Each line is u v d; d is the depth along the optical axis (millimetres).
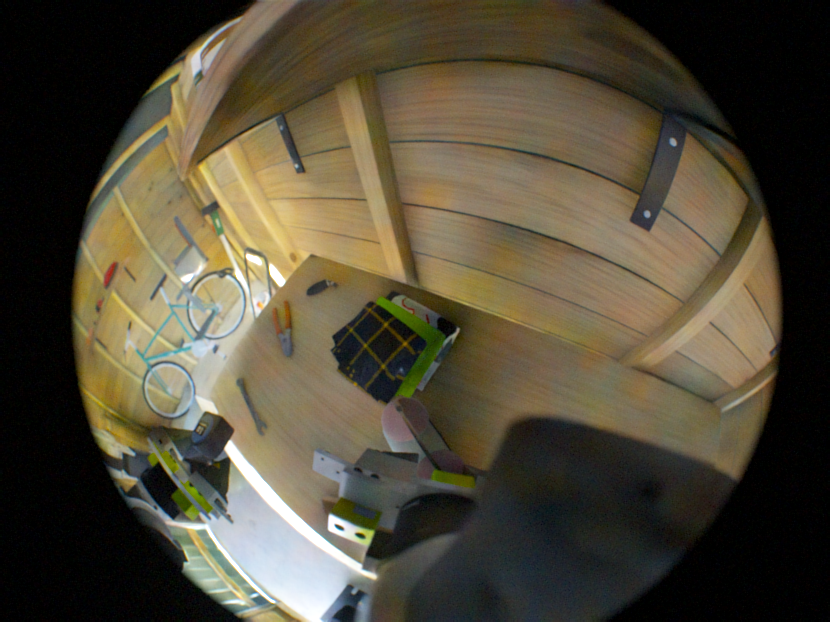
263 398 369
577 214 232
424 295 473
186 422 343
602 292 299
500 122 188
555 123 155
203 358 1513
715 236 86
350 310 473
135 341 667
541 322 447
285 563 167
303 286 539
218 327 1724
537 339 387
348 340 413
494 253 369
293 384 385
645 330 285
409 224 410
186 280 960
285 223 647
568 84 106
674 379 297
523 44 53
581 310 356
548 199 241
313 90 151
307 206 508
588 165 173
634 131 100
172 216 859
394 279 520
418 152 273
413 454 186
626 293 267
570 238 267
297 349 431
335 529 82
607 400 296
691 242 129
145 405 707
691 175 75
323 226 554
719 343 145
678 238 144
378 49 69
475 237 362
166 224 824
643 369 304
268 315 498
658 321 252
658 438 216
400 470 128
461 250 403
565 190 217
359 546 207
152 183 480
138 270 634
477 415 327
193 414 363
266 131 312
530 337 391
